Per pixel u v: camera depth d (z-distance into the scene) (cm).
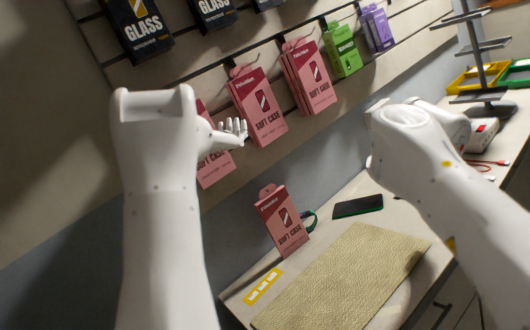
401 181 36.2
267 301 70.5
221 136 53.4
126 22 57.3
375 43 97.2
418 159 33.8
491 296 23.4
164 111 34.5
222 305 82.0
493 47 90.1
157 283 25.9
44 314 59.7
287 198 79.9
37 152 57.9
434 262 58.8
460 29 139.7
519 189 84.5
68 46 59.4
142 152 31.6
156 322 24.2
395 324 51.0
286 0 84.0
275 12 82.5
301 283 70.3
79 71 60.9
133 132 32.2
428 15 121.1
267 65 82.3
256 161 82.4
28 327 58.0
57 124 59.5
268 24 81.6
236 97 73.6
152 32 59.9
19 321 57.0
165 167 31.5
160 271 26.6
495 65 130.2
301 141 90.0
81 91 61.5
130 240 28.4
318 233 85.4
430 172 32.2
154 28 60.1
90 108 62.7
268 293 72.8
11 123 55.1
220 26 68.9
